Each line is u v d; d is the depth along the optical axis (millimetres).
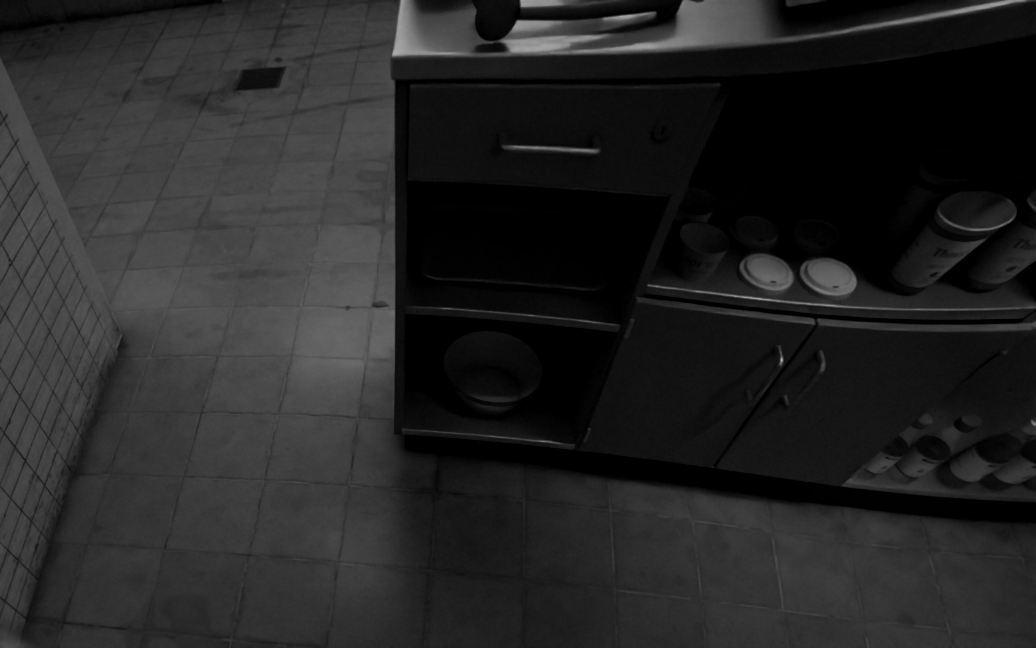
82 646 1402
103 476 1563
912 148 922
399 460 1472
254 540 1442
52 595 1459
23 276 1227
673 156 692
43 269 1292
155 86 2344
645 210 851
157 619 1402
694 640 1237
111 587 1445
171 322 1737
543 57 625
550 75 640
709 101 631
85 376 1560
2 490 1292
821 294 848
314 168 1954
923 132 903
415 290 1057
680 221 889
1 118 1054
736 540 1301
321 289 1713
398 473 1459
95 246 1934
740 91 887
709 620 1247
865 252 877
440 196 1154
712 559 1293
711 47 592
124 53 2515
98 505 1532
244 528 1456
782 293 864
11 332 1227
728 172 946
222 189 1967
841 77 857
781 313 1183
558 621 1290
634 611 1276
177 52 2448
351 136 2011
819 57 587
